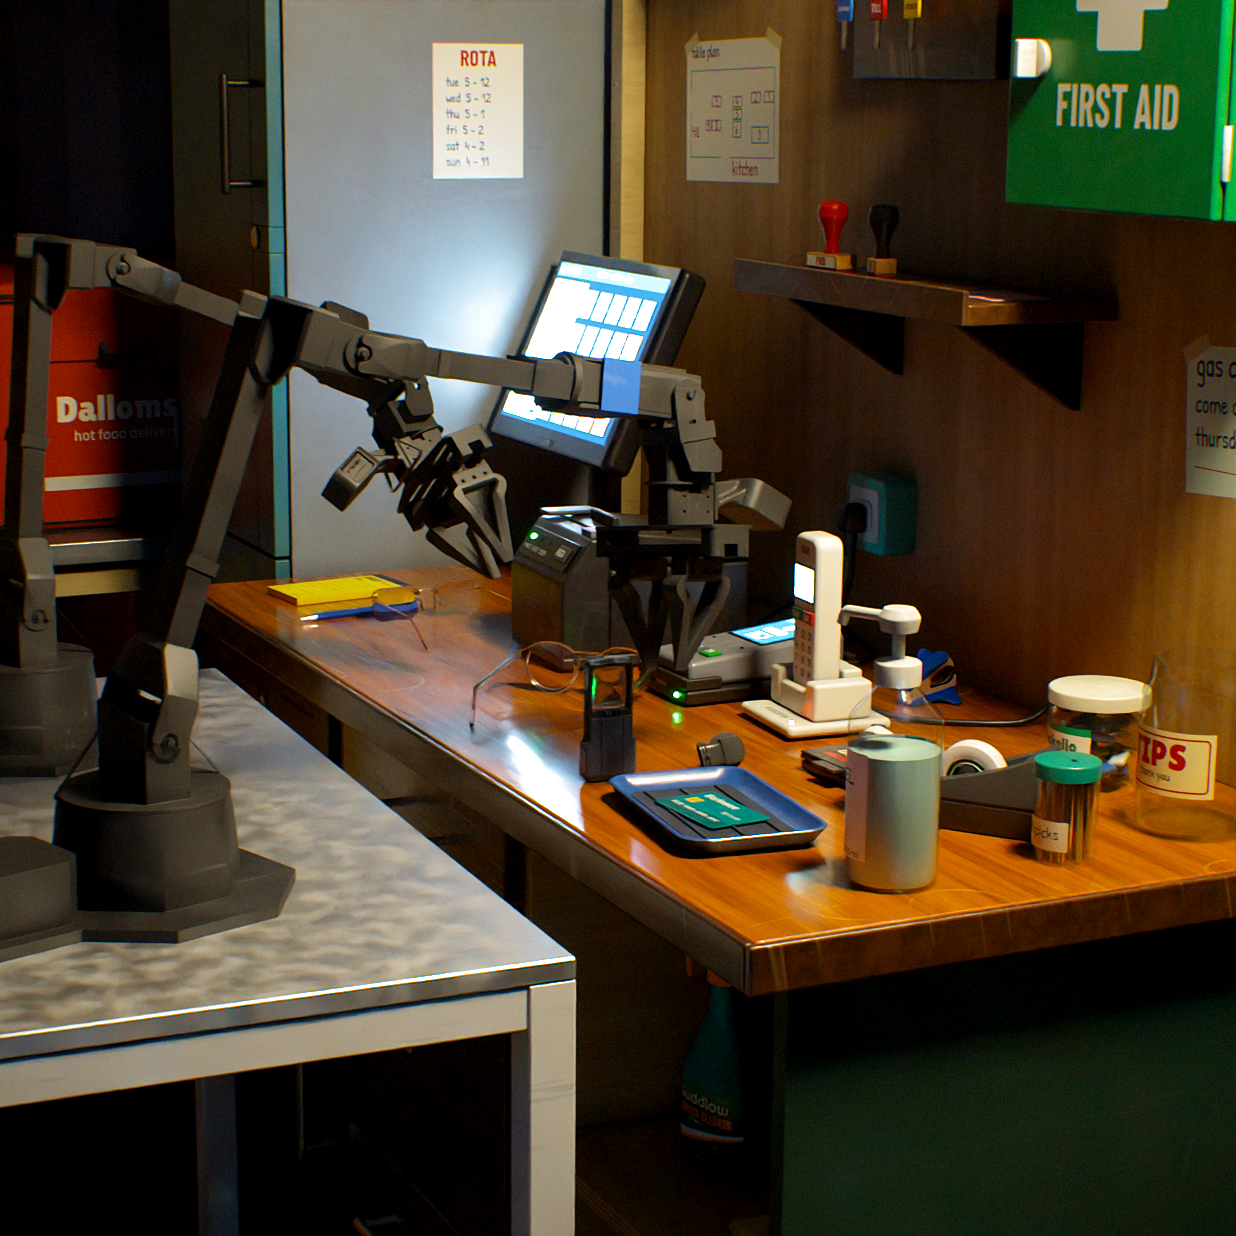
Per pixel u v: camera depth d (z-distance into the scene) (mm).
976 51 2306
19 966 1710
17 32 3625
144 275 2189
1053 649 2296
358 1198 2551
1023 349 2193
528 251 2973
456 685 2410
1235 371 2037
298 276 2861
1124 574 2192
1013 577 2344
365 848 1976
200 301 2253
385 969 1710
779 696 2288
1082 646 2256
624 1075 2206
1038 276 2269
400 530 2973
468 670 2471
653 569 2050
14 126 3646
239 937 1771
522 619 2547
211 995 1659
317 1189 2672
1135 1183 1905
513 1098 1773
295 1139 2728
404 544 2979
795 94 2628
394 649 2558
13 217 3666
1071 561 2260
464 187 2924
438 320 2942
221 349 3037
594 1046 2187
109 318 3267
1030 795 1923
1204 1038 1906
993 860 1886
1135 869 1867
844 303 2273
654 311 2706
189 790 1812
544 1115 1752
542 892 2136
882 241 2362
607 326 2789
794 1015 1744
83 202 3702
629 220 2959
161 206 3724
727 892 1808
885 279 2210
